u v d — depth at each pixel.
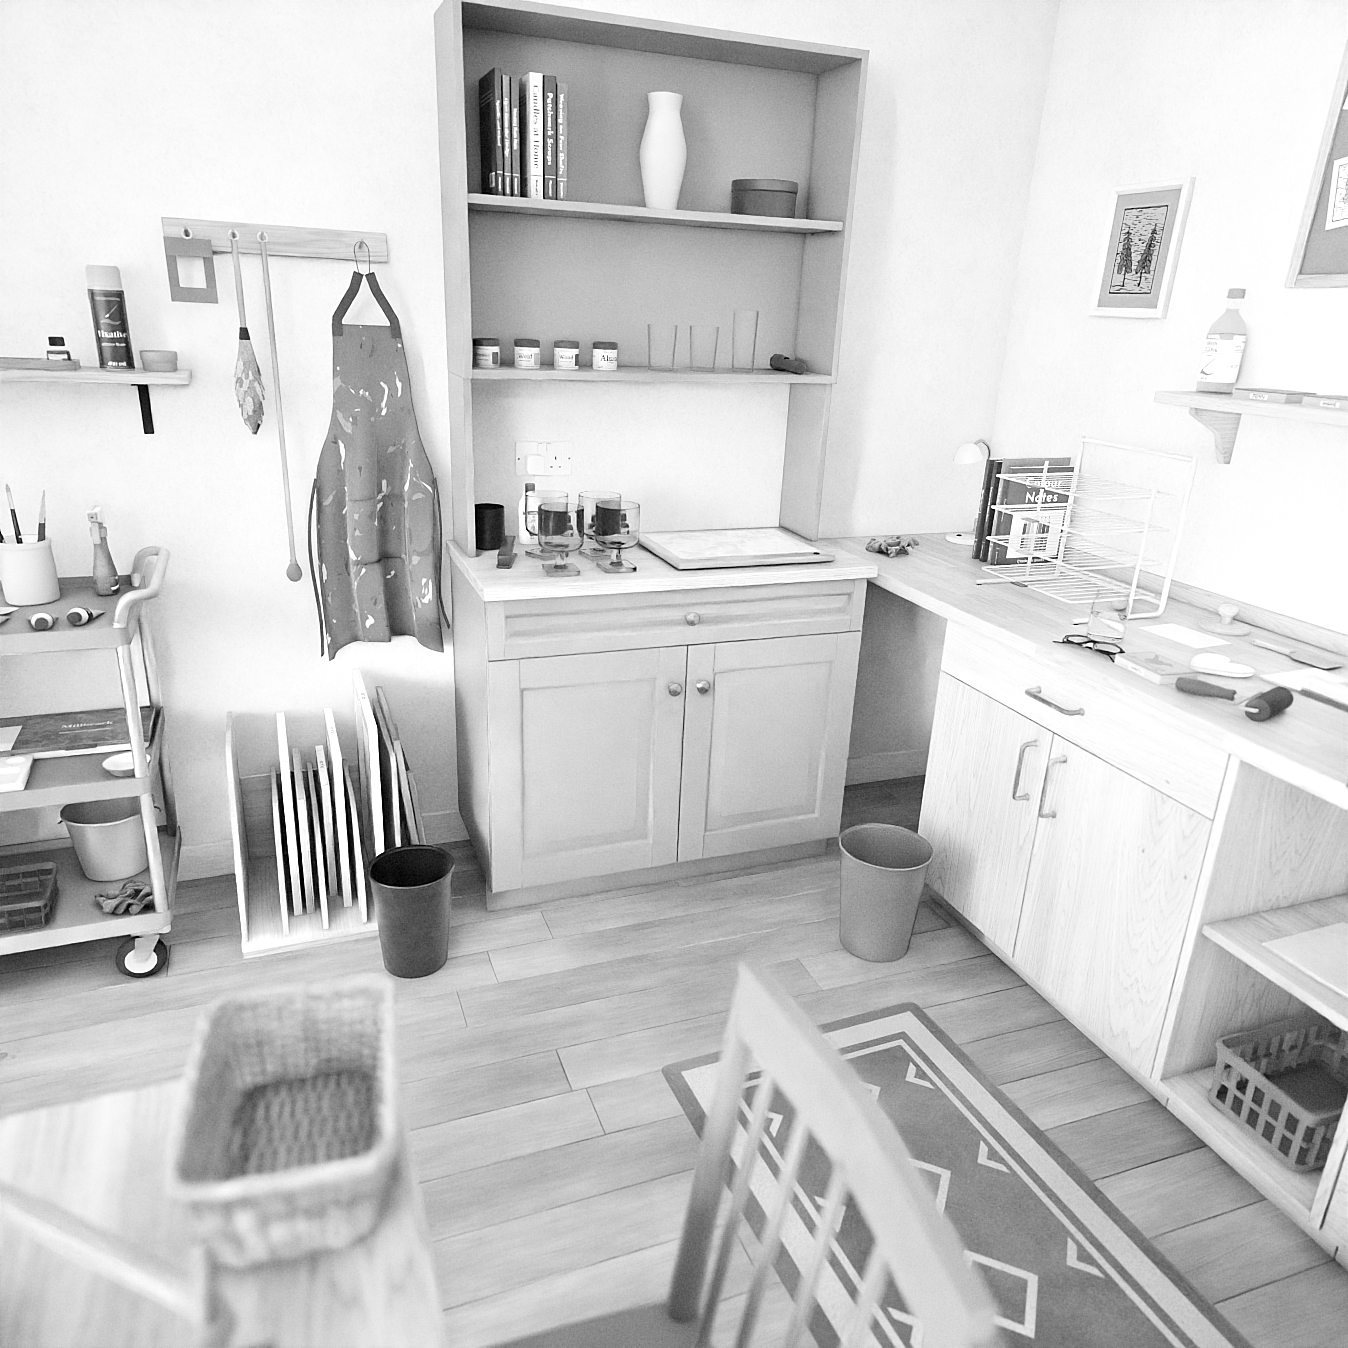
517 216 2.404
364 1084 0.980
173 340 2.258
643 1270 1.658
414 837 2.419
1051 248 2.815
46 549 2.175
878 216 2.739
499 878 2.487
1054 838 2.181
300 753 2.669
